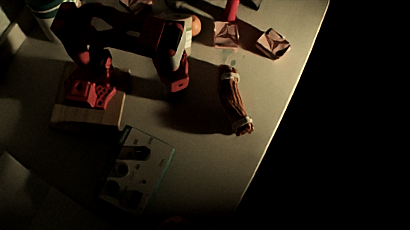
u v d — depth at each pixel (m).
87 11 0.444
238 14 0.761
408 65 1.830
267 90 0.712
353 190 1.575
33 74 0.685
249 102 0.701
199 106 0.691
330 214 1.533
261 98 0.706
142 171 0.606
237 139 0.677
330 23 1.850
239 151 0.671
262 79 0.718
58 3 0.572
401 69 1.813
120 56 0.710
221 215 0.633
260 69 0.725
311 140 1.634
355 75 1.763
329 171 1.595
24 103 0.665
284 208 1.530
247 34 0.747
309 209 1.535
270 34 0.720
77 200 0.619
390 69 1.803
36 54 0.699
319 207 1.540
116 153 0.612
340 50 1.801
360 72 1.772
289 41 0.751
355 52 1.808
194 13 0.753
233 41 0.706
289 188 1.559
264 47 0.715
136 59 0.711
